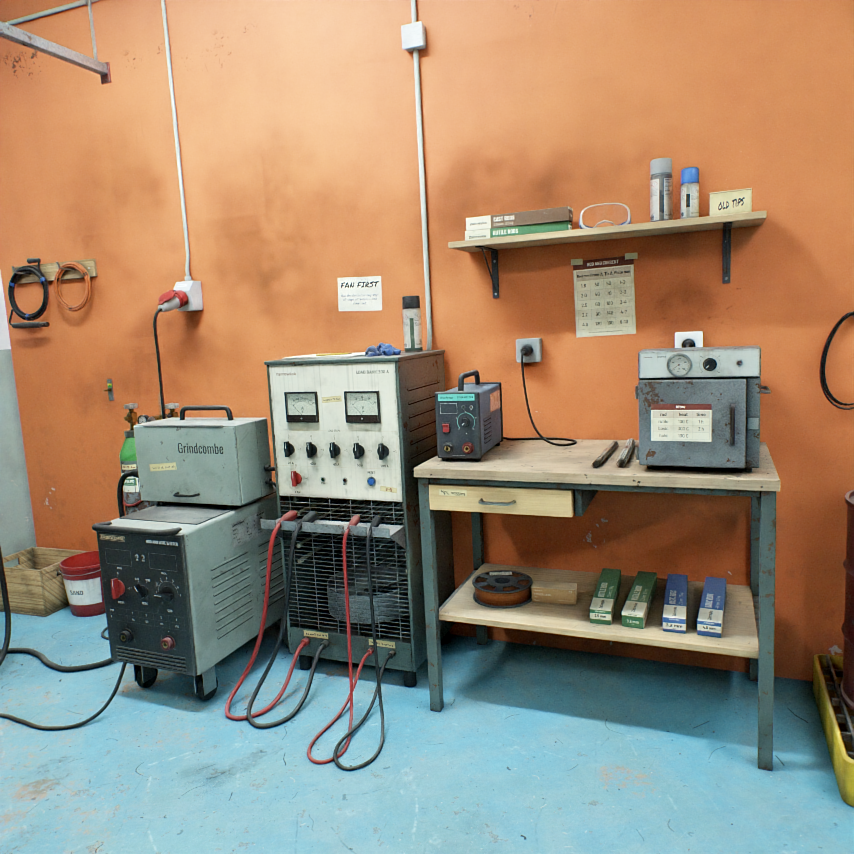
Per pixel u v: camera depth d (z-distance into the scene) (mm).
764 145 2175
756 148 2184
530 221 2386
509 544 2681
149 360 3210
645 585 2279
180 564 2257
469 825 1761
